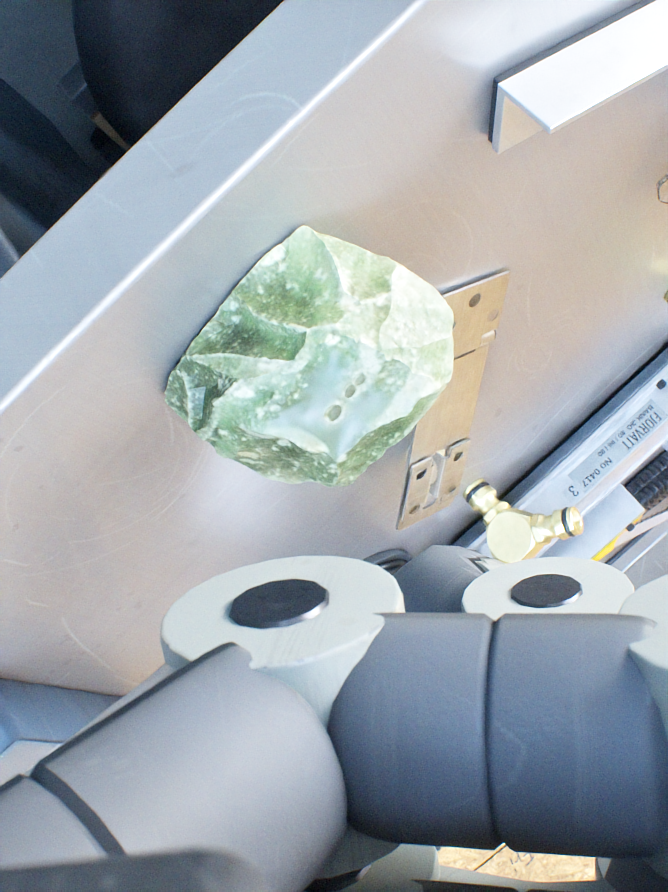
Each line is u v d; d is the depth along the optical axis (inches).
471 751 3.41
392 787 3.52
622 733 3.26
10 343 12.98
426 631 3.64
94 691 20.43
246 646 3.69
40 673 18.51
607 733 3.27
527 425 23.91
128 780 3.07
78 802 2.98
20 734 16.81
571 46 13.94
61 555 16.08
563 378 23.14
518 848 3.56
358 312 13.20
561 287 19.72
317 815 3.43
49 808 2.93
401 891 4.09
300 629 3.75
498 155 15.23
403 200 14.66
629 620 3.47
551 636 3.48
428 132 13.85
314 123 12.42
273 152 12.37
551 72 13.71
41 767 3.07
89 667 19.51
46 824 2.89
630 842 3.36
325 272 13.45
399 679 3.55
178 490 16.77
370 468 20.51
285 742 3.40
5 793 2.96
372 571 4.13
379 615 3.77
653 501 32.33
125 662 20.30
